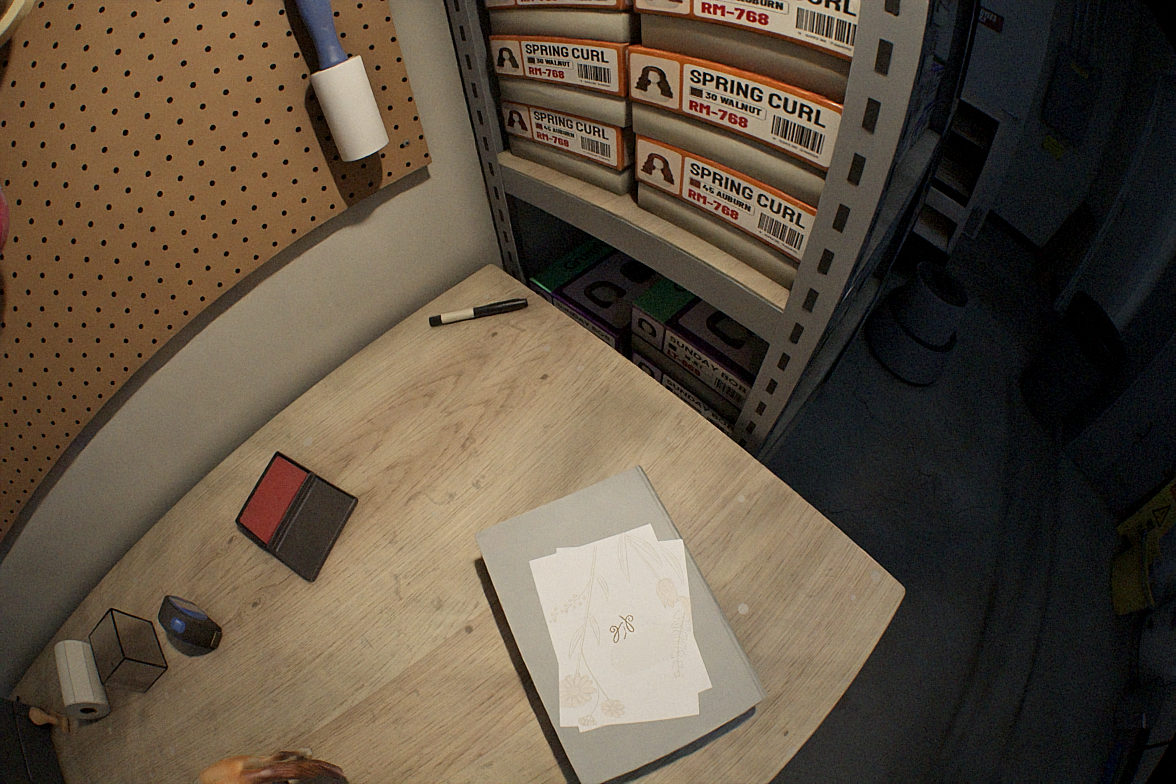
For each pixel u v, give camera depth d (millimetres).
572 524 360
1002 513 1013
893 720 759
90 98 160
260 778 196
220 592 393
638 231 403
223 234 347
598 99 353
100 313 277
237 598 389
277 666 344
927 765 618
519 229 650
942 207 1587
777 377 369
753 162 281
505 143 546
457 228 589
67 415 282
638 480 379
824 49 175
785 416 786
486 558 349
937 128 583
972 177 1567
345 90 306
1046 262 1568
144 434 398
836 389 1443
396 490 456
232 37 228
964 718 660
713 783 254
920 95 317
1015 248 1867
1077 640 575
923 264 1244
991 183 1552
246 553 422
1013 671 668
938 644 849
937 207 1615
